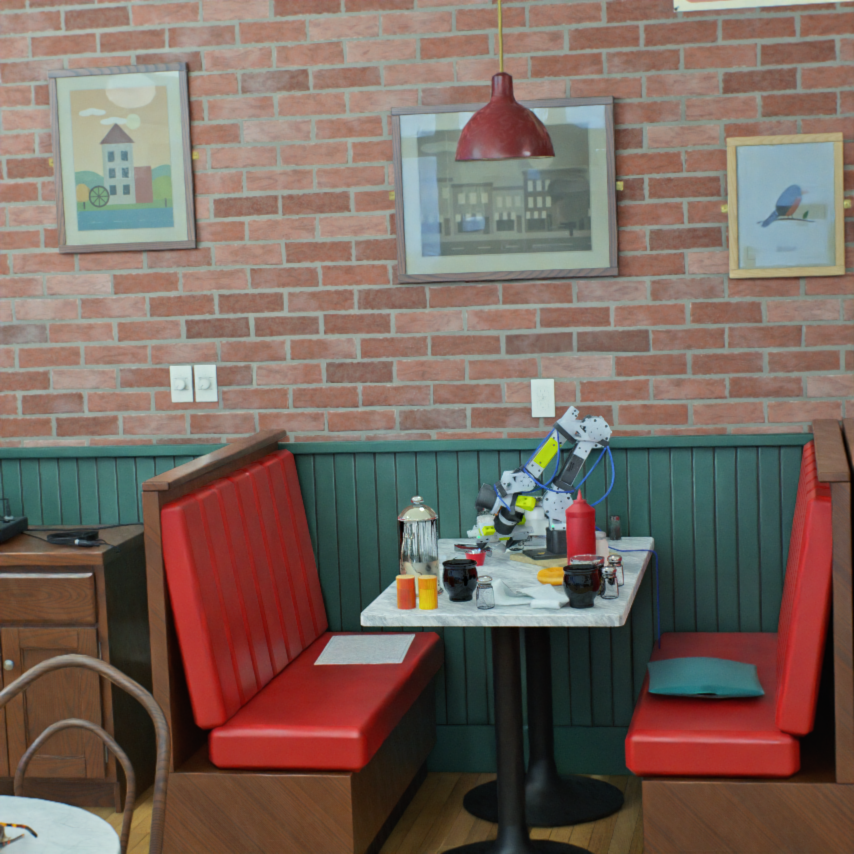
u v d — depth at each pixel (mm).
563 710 5836
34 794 5747
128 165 5893
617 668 5788
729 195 5552
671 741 4602
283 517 5625
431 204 5728
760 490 5643
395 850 5210
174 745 4853
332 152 5782
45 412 6057
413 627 5896
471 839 5275
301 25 5755
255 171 5837
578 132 5619
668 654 5405
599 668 5799
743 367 5625
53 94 5907
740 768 4574
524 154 4938
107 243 5932
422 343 5799
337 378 5862
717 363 5637
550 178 5651
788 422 5620
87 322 5998
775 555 5657
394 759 5276
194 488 5055
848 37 5460
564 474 5293
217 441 5962
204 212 5882
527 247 5688
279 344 5885
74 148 5920
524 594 4823
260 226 5852
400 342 5812
